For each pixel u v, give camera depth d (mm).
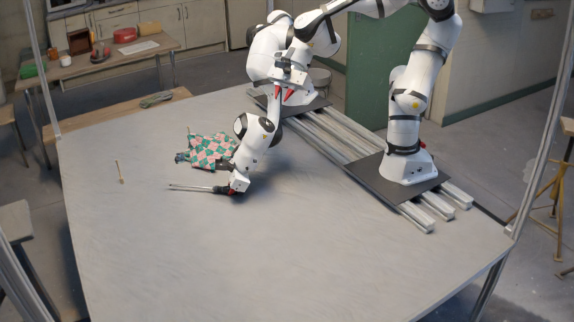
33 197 2695
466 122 3452
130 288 1152
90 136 1964
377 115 3271
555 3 3564
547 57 3898
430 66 1265
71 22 4079
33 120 2764
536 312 1740
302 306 1096
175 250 1292
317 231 1355
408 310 1061
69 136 1975
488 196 2568
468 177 2762
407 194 1426
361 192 1524
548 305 1762
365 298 1109
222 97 2286
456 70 3162
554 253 2055
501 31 3259
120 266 1228
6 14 4085
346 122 1906
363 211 1431
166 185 1597
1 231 406
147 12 4473
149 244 1315
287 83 1405
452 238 1289
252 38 1581
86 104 4049
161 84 3805
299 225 1383
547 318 1695
